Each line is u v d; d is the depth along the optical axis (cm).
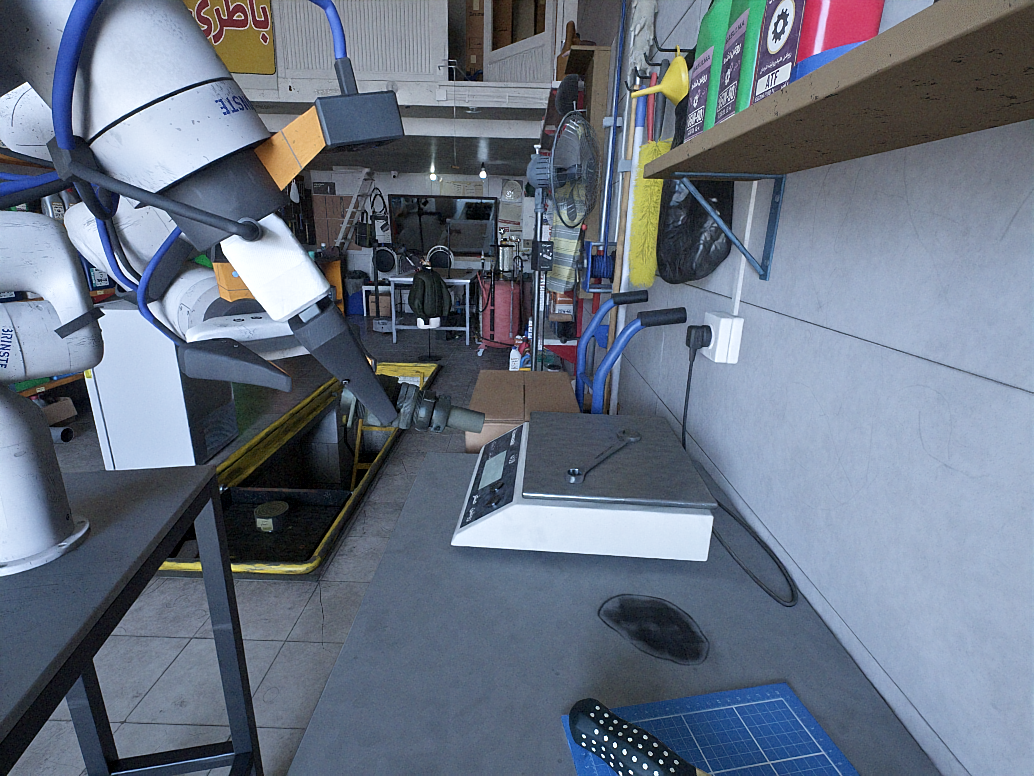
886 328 47.8
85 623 53.2
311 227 742.1
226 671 97.1
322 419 418.8
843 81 28.5
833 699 46.0
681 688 46.7
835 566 54.2
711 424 90.0
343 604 173.1
